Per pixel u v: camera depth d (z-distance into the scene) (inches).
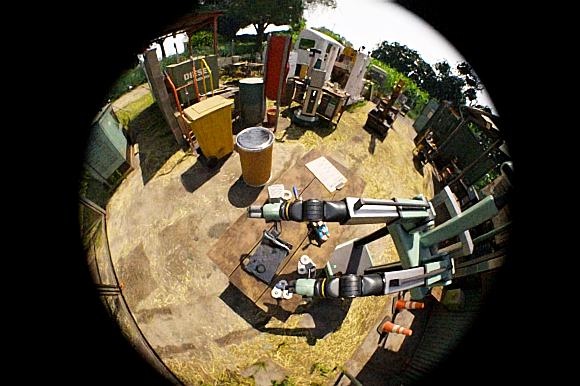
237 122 98.46
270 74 65.23
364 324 46.27
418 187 106.25
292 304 24.02
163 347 21.04
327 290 12.53
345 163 95.11
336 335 42.95
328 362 34.83
